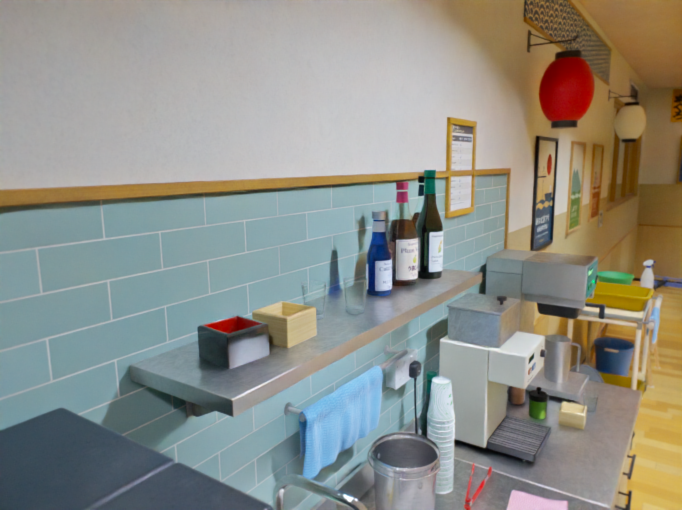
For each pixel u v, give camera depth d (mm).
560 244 3513
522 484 1559
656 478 2997
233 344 829
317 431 1199
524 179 2665
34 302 723
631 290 3614
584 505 1461
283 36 1092
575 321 4140
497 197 2335
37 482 554
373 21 1371
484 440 1731
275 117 1093
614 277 4011
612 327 5719
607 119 4687
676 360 4757
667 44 4617
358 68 1332
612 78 4717
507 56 2280
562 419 1905
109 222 805
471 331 1714
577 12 3283
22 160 695
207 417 1009
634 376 3314
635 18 3759
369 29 1359
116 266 822
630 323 3284
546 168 3001
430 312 1838
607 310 3397
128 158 822
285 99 1114
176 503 517
